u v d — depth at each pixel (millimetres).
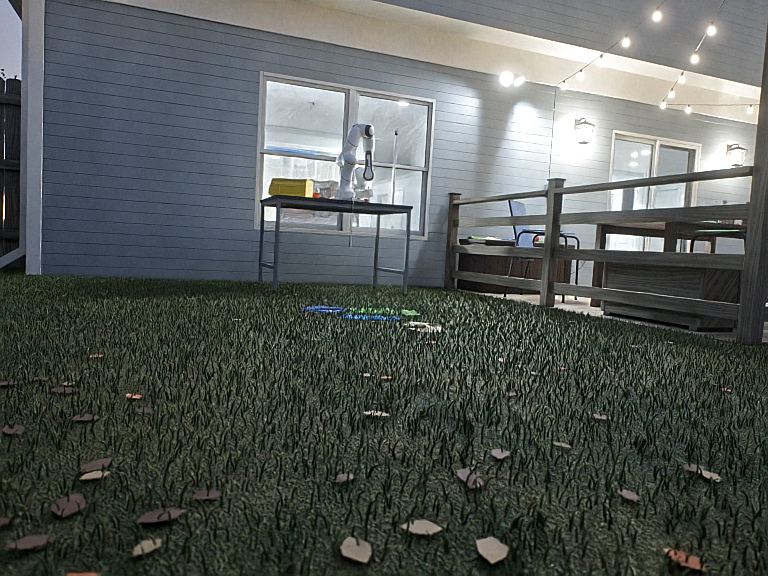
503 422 1418
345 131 5846
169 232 5303
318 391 1618
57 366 1742
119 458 1059
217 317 2992
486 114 6409
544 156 6737
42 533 784
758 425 1519
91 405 1302
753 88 7430
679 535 880
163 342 2227
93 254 5088
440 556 781
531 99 6606
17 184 5345
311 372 1851
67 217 4990
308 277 5821
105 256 5125
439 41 6105
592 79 6870
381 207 4863
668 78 7217
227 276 5528
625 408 1618
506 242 5892
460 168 6347
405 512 906
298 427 1215
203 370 1796
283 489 965
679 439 1341
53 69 4858
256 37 5439
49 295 3583
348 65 5787
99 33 4960
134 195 5169
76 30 4896
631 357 2433
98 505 873
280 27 5492
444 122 6229
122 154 5105
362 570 737
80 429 1202
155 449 1113
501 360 2195
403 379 1697
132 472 998
